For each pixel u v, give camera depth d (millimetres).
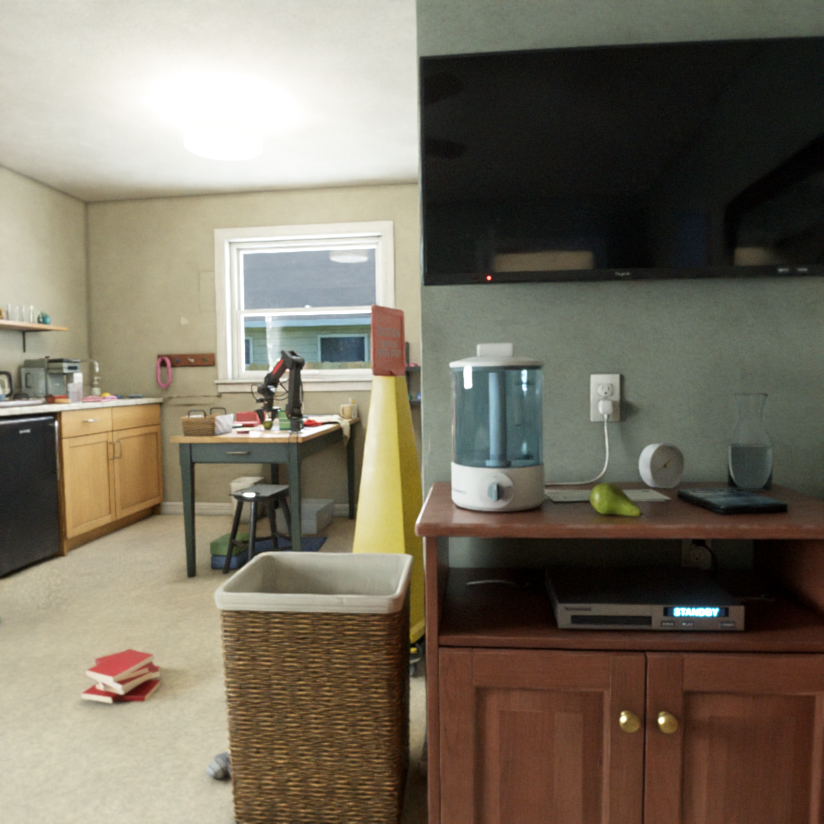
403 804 1471
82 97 2974
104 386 4795
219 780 1566
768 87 1325
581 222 1381
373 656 1347
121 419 4201
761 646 1051
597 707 1072
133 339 4751
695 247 1357
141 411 4456
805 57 1313
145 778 1572
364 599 1333
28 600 2886
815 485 1453
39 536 3423
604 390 1488
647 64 1349
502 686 1083
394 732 1362
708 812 1055
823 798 1032
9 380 3602
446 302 1526
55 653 2314
